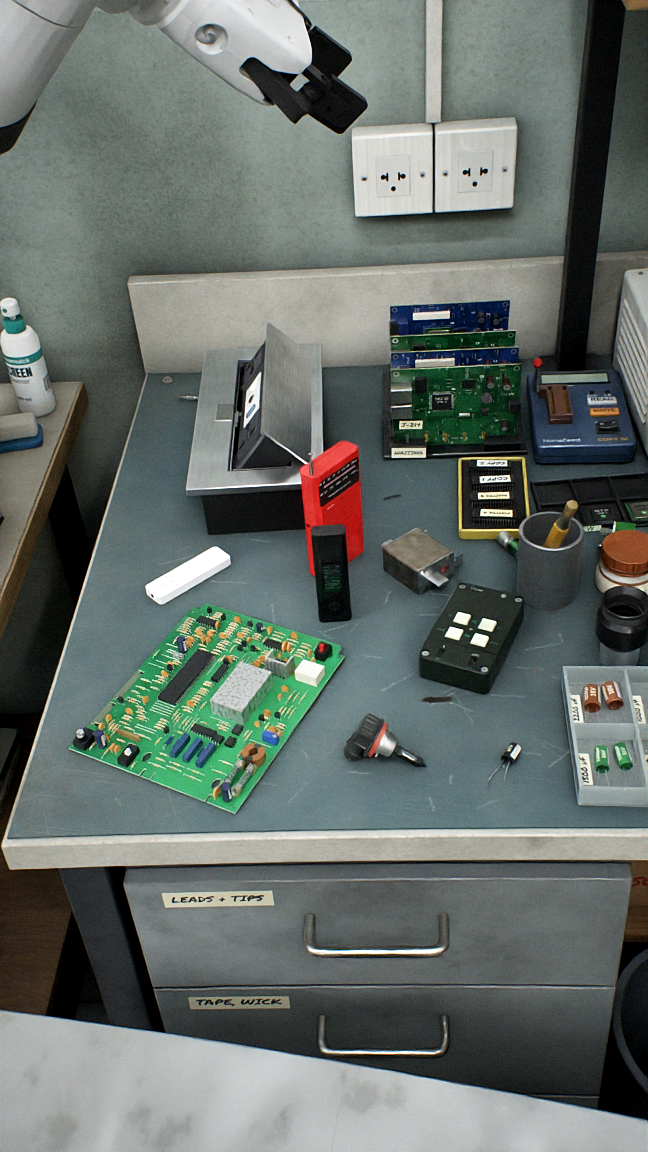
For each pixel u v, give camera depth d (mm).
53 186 1257
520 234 1276
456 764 872
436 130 1182
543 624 986
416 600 1020
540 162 1225
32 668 1745
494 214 1262
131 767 884
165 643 990
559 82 1175
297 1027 1054
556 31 1146
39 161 1241
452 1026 1045
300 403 1137
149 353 1348
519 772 862
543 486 1136
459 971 986
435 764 873
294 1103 775
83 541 1495
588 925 936
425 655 930
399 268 1280
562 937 948
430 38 1142
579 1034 1045
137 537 1117
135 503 1162
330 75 822
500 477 1128
